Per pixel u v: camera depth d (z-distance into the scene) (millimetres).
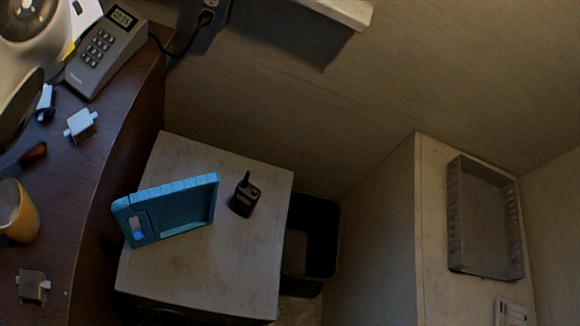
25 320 153
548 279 1123
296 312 1164
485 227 1056
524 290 1084
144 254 477
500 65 804
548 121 1027
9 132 79
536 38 732
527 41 739
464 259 941
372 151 1082
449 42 725
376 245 999
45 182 238
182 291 521
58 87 266
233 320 698
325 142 1005
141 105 477
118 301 512
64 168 275
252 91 752
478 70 814
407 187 942
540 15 672
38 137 228
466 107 939
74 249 269
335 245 1103
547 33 719
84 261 311
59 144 269
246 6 530
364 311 965
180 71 618
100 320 382
